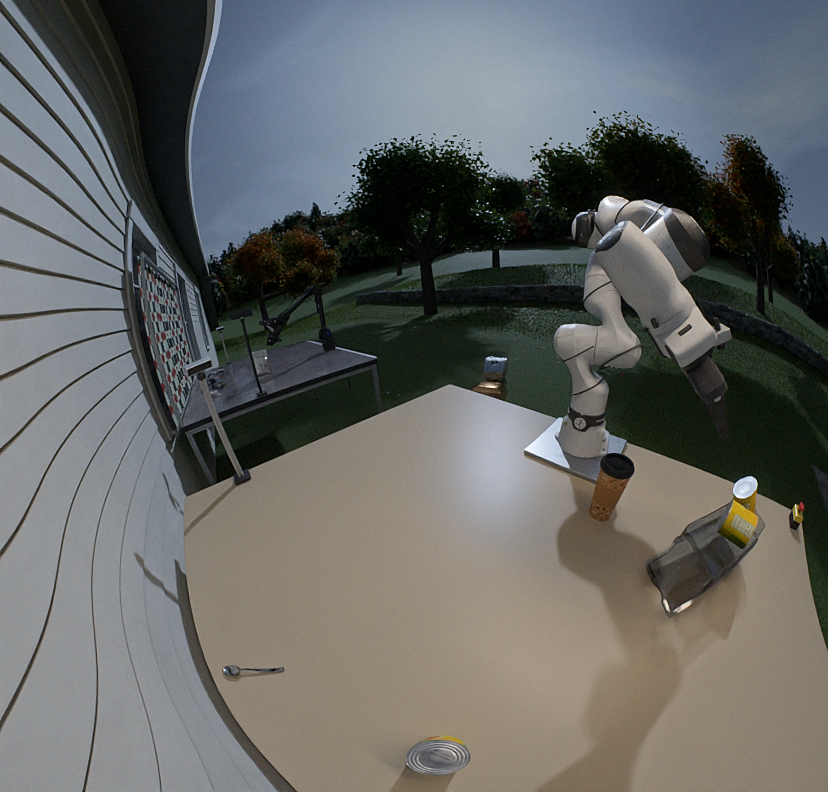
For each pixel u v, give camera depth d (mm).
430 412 1146
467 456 844
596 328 627
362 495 718
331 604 424
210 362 655
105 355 501
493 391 1996
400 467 824
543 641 320
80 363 318
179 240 2164
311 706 222
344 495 721
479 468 784
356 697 253
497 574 467
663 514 490
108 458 421
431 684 279
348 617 400
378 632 374
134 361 799
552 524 558
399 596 443
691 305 217
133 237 765
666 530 445
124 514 406
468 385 3284
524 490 676
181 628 364
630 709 109
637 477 632
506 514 610
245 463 2090
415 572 492
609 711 134
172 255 1931
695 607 234
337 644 347
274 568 494
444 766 91
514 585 437
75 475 217
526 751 116
